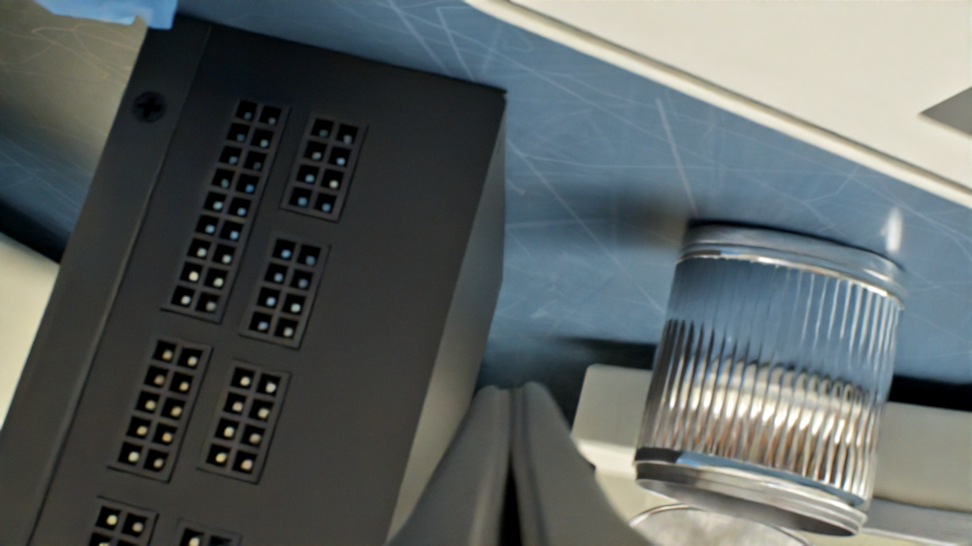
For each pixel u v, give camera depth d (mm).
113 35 250
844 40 134
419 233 220
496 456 108
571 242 293
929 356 303
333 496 207
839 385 245
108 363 214
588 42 148
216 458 215
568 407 450
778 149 223
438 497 100
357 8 214
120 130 226
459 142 225
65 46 261
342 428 211
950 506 307
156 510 207
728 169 235
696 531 267
